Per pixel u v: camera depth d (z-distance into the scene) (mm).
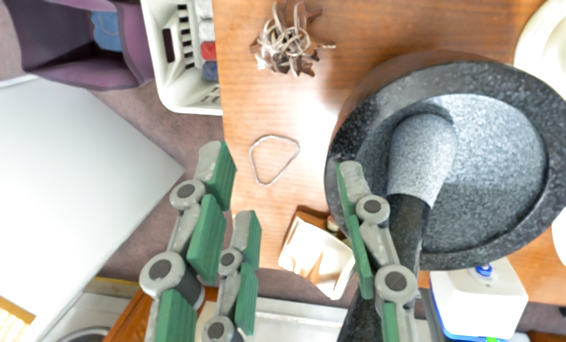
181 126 1314
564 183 188
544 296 418
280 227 431
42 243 844
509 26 283
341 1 294
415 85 174
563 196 191
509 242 212
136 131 1340
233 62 335
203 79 1169
